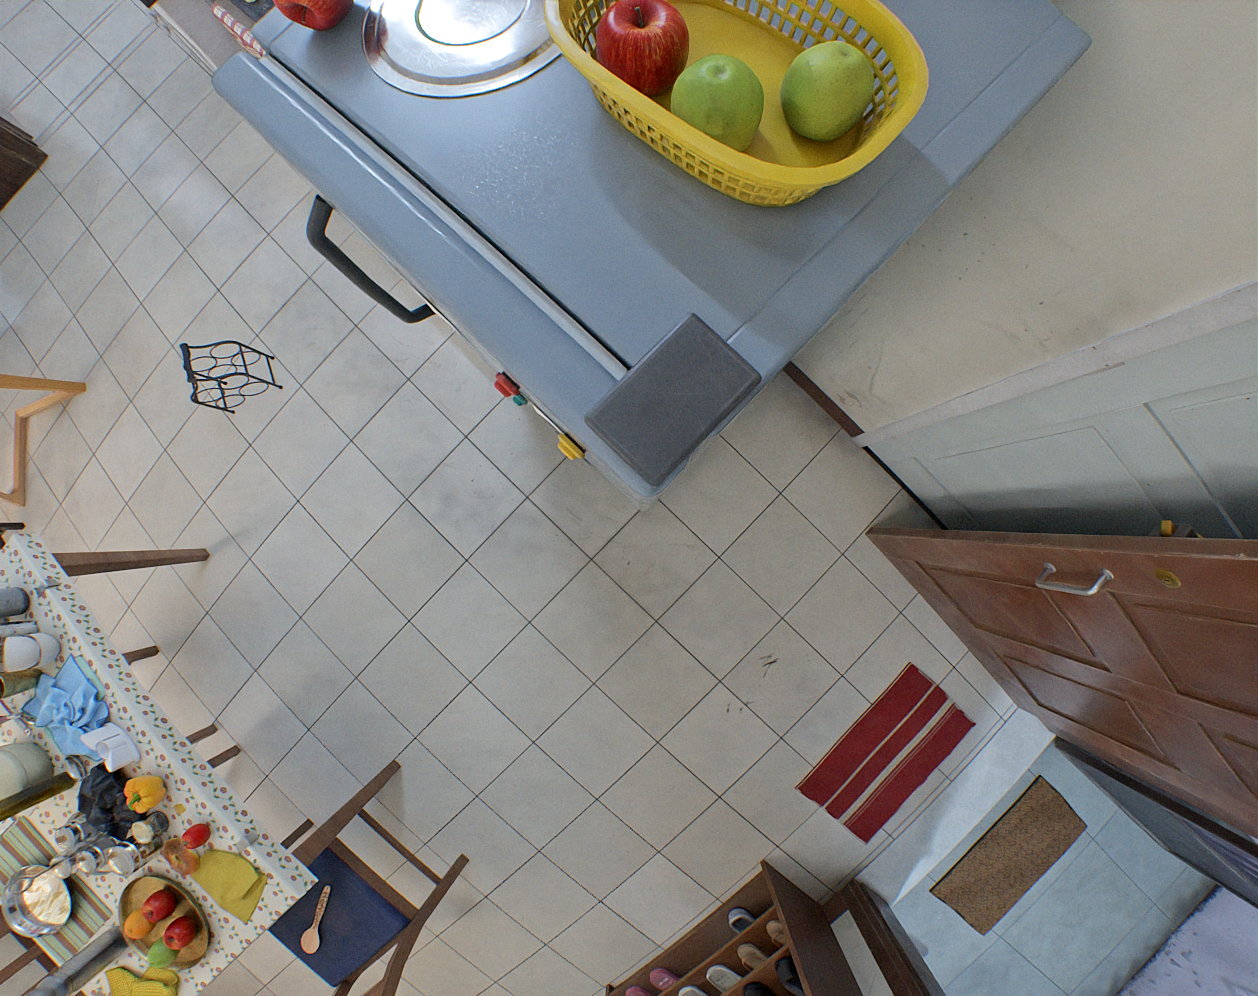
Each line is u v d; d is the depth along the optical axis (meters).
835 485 1.817
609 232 0.387
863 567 1.806
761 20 0.383
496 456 1.830
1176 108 0.415
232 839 1.042
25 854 1.040
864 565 1.807
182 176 1.887
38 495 1.845
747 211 0.387
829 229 0.386
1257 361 0.531
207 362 1.854
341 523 1.828
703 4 0.389
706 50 0.387
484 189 0.390
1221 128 0.401
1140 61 0.410
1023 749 1.772
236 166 1.884
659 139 0.361
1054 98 0.503
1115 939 1.736
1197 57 0.380
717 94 0.324
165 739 1.073
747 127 0.344
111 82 1.912
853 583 1.805
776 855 1.773
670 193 0.388
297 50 0.397
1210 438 0.674
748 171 0.313
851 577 1.806
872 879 1.761
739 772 1.786
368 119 0.393
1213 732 0.797
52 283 1.880
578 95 0.392
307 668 1.811
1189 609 0.665
